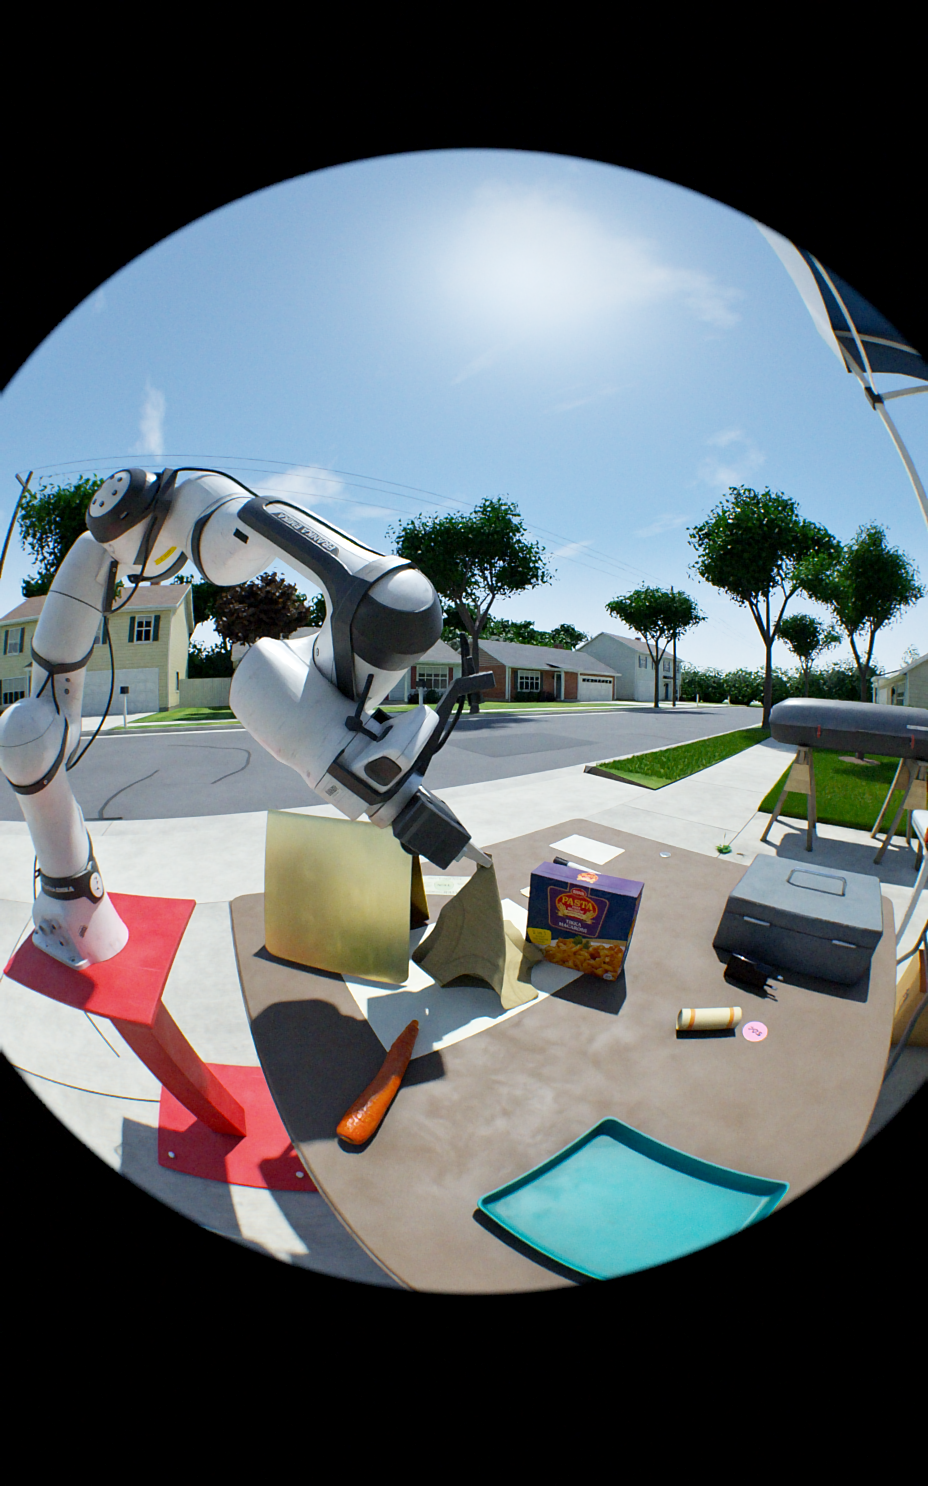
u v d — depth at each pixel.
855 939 0.211
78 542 0.245
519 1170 0.118
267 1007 0.280
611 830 0.874
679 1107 0.152
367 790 0.290
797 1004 0.217
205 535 0.300
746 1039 0.204
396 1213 0.066
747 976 0.288
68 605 0.249
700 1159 0.076
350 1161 0.114
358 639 0.283
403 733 0.283
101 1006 0.177
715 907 0.478
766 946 0.317
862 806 2.225
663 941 0.421
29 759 0.190
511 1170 0.118
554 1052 0.256
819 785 3.142
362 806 0.305
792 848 1.919
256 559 0.324
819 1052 0.131
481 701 0.362
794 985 0.249
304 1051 0.232
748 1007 0.249
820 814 2.311
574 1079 0.217
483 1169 0.120
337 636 0.289
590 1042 0.264
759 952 0.323
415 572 0.309
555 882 0.400
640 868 0.658
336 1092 0.190
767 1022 0.214
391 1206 0.073
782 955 0.294
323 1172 0.095
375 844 0.411
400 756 0.271
